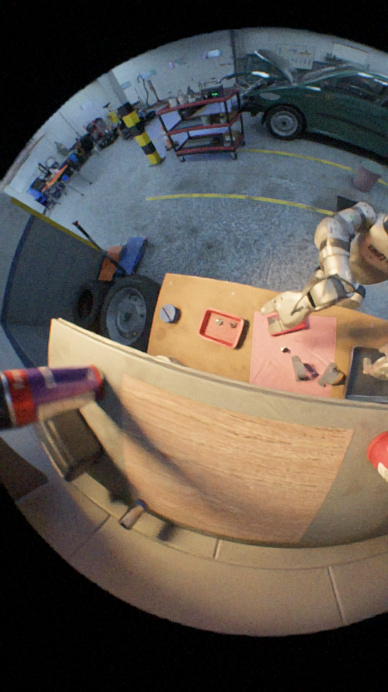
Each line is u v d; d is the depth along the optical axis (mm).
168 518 165
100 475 169
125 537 96
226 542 164
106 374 179
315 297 298
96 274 1415
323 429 174
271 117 1235
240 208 1533
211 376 197
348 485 169
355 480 169
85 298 1287
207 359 578
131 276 756
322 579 88
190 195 1554
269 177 1558
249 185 1552
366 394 562
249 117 1672
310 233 1510
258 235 1512
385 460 134
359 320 581
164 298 591
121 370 180
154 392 177
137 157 1650
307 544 160
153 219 1544
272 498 168
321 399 194
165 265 1506
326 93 724
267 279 1487
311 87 689
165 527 156
